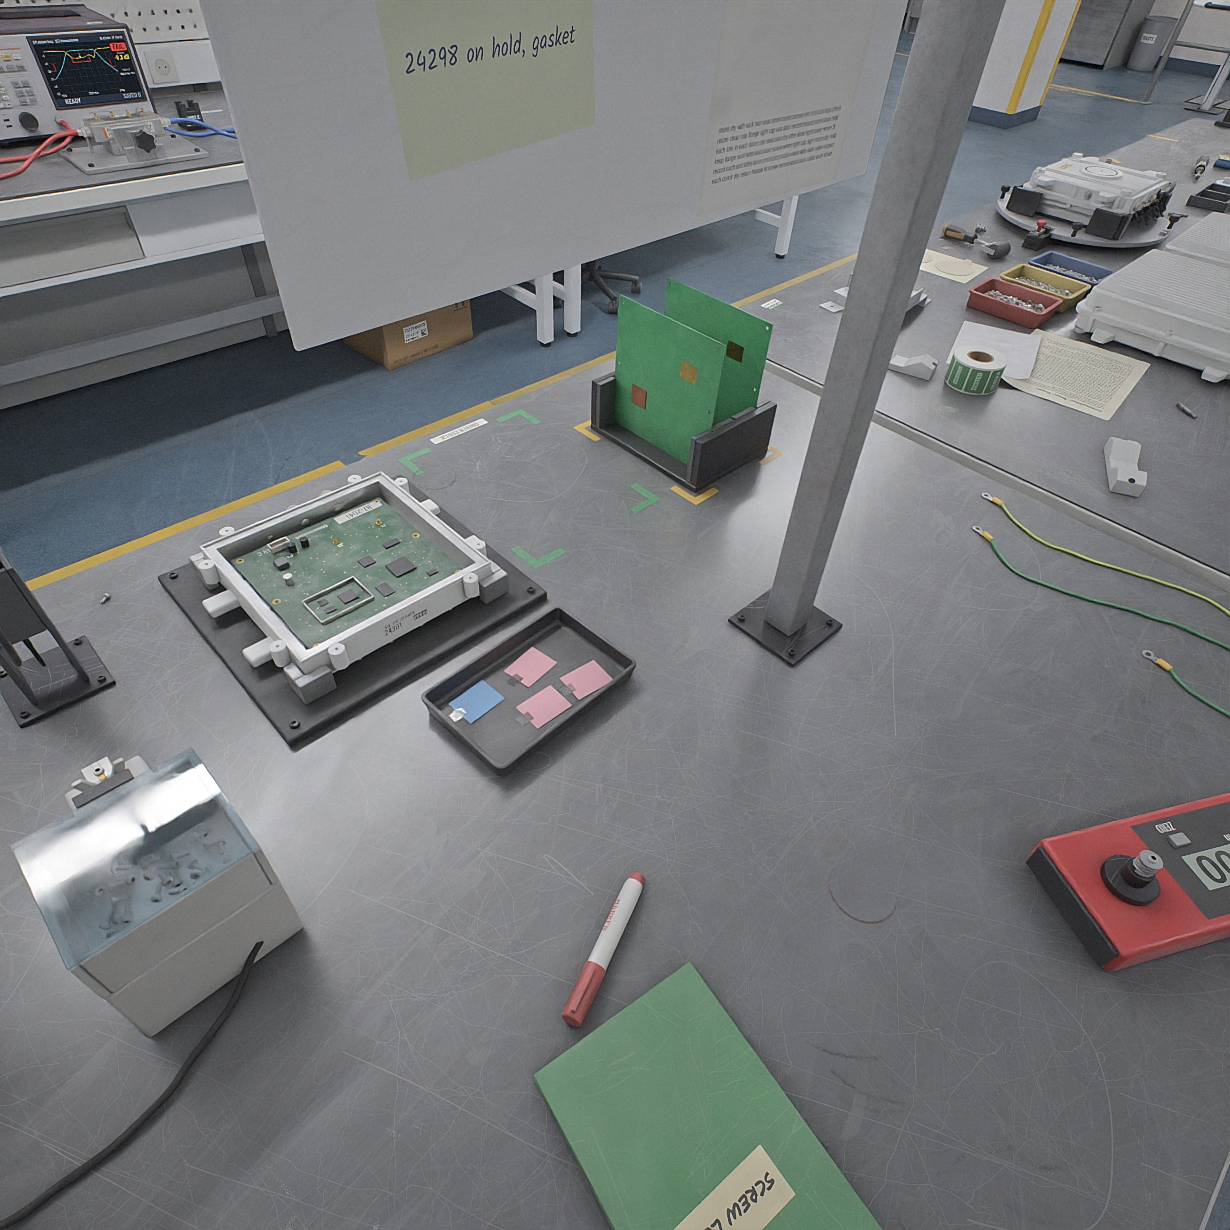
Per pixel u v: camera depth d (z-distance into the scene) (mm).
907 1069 610
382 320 368
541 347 3256
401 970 644
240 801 747
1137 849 708
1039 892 719
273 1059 595
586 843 732
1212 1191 566
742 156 476
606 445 1214
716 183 473
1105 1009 650
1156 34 7721
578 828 742
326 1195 539
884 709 863
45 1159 548
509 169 372
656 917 685
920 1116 588
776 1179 546
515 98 355
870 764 810
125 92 2134
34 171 1946
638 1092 579
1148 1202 560
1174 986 666
